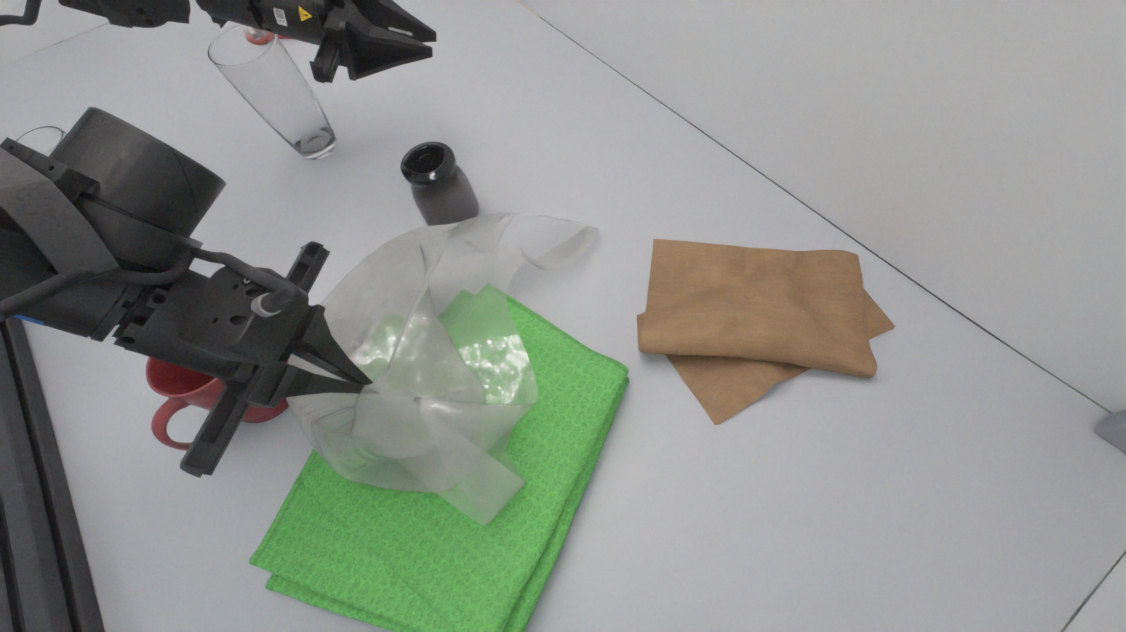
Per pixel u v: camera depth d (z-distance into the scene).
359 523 0.393
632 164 0.606
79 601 0.420
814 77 0.450
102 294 0.251
